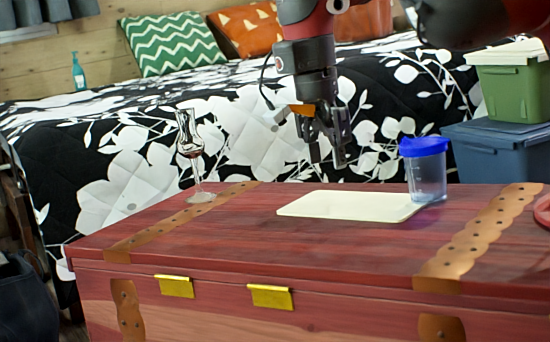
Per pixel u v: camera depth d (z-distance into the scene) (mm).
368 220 1171
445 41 928
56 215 2192
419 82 2675
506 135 2423
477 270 920
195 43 3442
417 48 2751
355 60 2663
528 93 2445
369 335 996
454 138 2616
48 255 2180
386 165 2649
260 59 3454
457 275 913
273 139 2453
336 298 1008
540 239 984
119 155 2254
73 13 3444
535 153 2402
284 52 1240
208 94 2433
